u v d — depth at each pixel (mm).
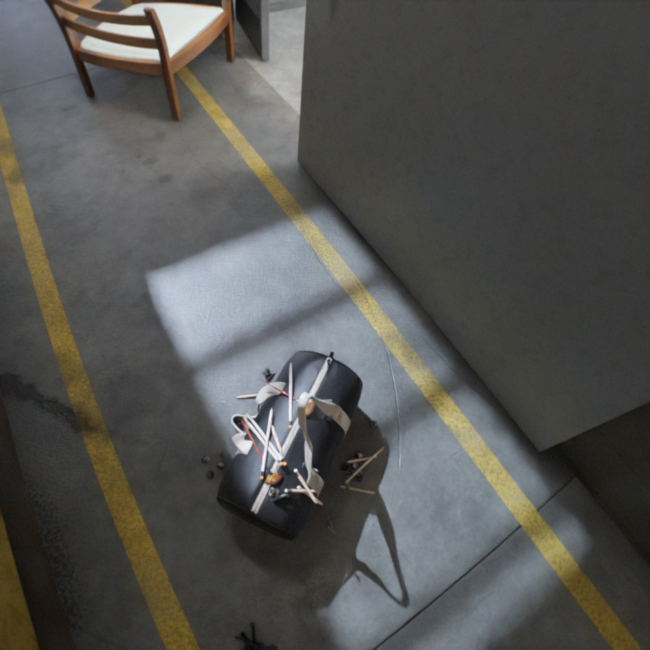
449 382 1438
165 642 985
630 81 669
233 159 1924
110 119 2016
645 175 716
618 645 1057
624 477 1127
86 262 1556
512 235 1055
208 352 1414
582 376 1043
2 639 687
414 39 1035
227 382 1366
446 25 934
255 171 1892
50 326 1405
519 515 1225
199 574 1074
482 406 1402
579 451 1246
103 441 1228
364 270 1653
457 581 1127
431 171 1210
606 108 723
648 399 899
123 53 1837
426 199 1286
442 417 1370
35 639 774
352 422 1336
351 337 1495
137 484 1176
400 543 1161
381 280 1636
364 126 1386
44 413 1250
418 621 1061
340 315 1537
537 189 931
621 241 810
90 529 1100
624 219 785
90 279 1519
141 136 1962
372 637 1033
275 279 1593
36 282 1490
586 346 995
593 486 1251
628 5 619
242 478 1006
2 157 1818
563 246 936
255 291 1557
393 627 1049
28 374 1309
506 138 941
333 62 1368
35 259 1542
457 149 1086
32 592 909
